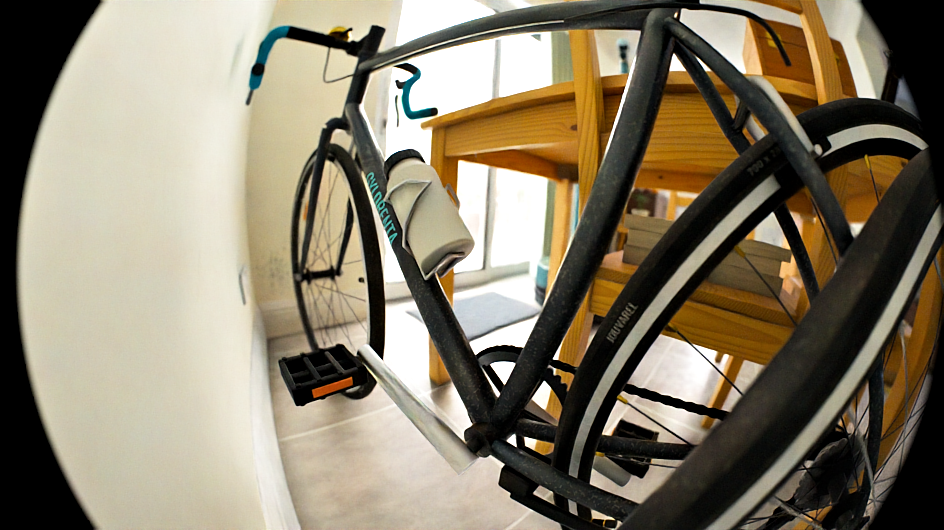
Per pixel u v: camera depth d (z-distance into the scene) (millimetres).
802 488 80
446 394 748
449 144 620
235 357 392
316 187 503
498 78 1548
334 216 1031
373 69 405
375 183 390
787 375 60
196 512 73
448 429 273
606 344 200
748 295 272
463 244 308
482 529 355
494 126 516
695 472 76
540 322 238
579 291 216
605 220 193
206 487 109
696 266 153
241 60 364
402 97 673
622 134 172
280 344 881
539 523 365
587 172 362
